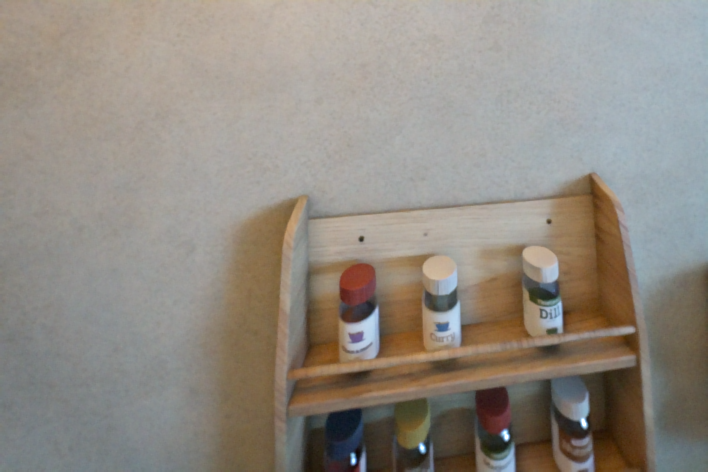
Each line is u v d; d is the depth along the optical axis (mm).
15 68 343
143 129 354
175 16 364
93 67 352
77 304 337
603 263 382
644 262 408
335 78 379
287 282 306
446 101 392
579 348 337
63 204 341
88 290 339
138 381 340
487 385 308
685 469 399
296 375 291
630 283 336
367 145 379
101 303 340
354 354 310
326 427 320
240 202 360
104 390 336
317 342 356
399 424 320
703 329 412
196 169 357
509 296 382
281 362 290
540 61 408
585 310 388
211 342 349
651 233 411
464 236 380
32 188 339
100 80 352
